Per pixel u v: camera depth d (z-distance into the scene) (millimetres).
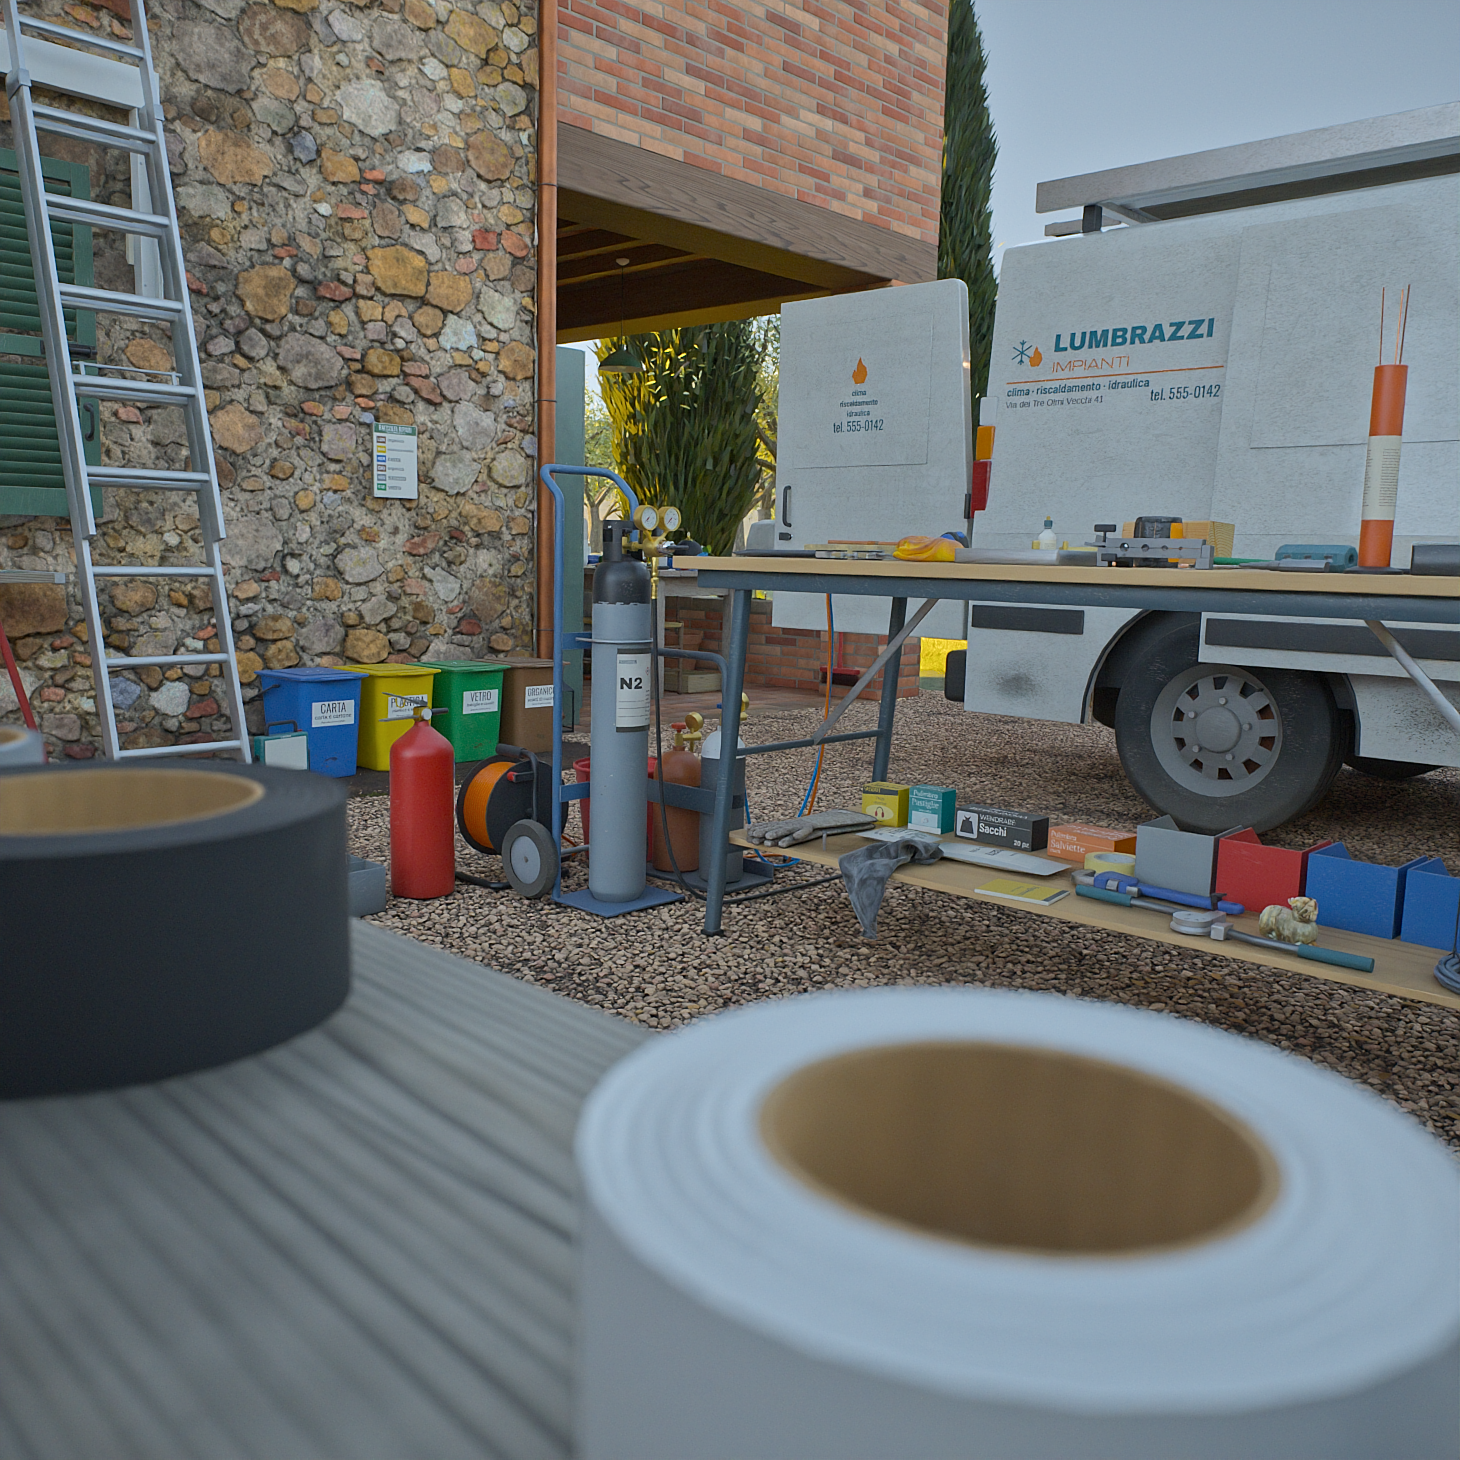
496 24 5439
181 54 4530
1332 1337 106
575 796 3201
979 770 5373
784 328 5204
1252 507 3833
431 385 5383
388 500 5316
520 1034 302
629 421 16131
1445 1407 107
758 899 3286
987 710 4617
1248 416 3847
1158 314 4151
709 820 3356
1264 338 3816
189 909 269
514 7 5500
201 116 4601
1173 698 4232
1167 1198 156
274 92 4780
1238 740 4072
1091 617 4316
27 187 3928
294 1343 183
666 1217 123
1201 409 4050
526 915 3123
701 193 6364
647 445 15966
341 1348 182
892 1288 111
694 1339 110
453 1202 224
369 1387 174
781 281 8096
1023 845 2860
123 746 4645
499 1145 245
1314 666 3742
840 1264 114
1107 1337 105
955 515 4734
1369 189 3776
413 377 5332
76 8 4265
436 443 5449
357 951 360
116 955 262
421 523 5427
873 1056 164
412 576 5442
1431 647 3519
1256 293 3838
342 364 5091
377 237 5159
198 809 347
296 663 5094
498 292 5589
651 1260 114
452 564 5577
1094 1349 104
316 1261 204
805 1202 124
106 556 4531
